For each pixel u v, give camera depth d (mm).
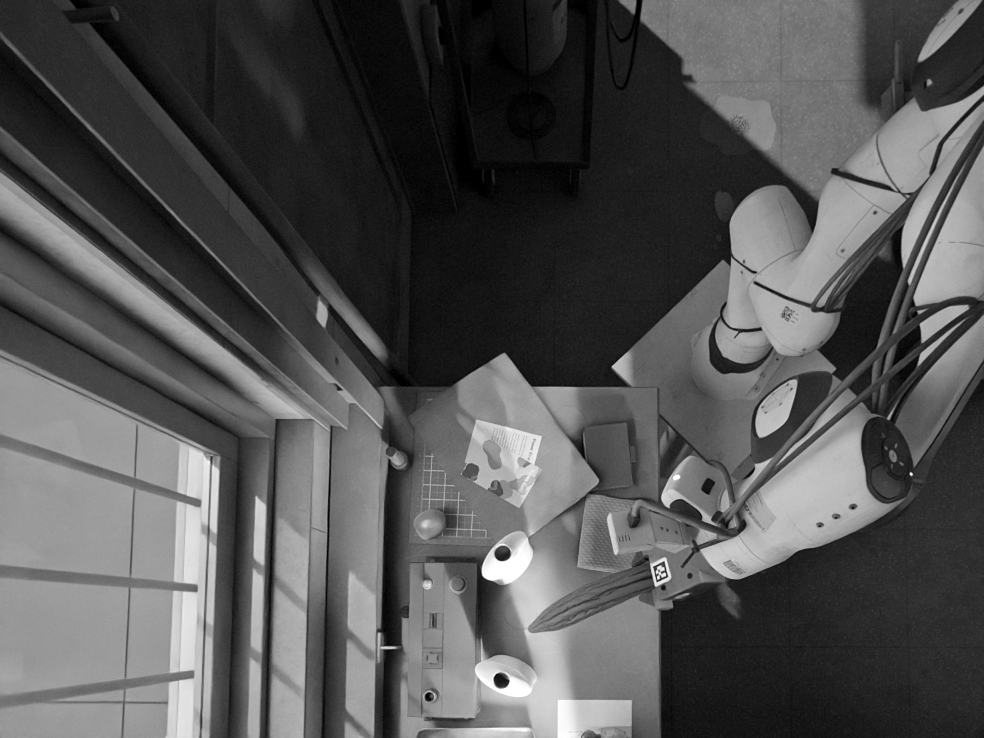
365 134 1607
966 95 549
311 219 1271
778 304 848
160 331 628
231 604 860
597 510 990
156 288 557
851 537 1955
